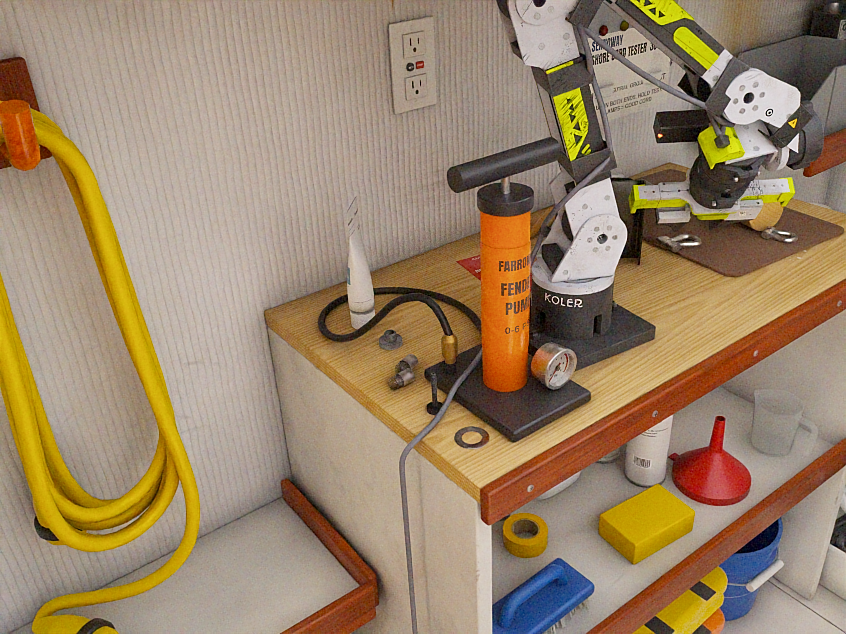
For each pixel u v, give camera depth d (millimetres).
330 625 979
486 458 774
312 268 1077
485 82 1135
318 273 1086
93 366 942
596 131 815
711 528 1203
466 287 1079
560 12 751
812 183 1813
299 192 1020
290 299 1074
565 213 911
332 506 1089
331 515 1105
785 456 1333
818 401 1350
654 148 1421
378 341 971
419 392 875
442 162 1142
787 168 1722
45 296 878
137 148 877
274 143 974
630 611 1053
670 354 914
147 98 864
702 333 949
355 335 926
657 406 852
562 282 900
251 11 896
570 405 823
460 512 788
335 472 1036
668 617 1255
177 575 1072
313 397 1010
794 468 1307
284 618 1002
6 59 762
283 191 1006
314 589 1039
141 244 921
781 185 952
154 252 934
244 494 1154
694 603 1276
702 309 997
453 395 844
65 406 939
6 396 766
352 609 993
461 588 844
